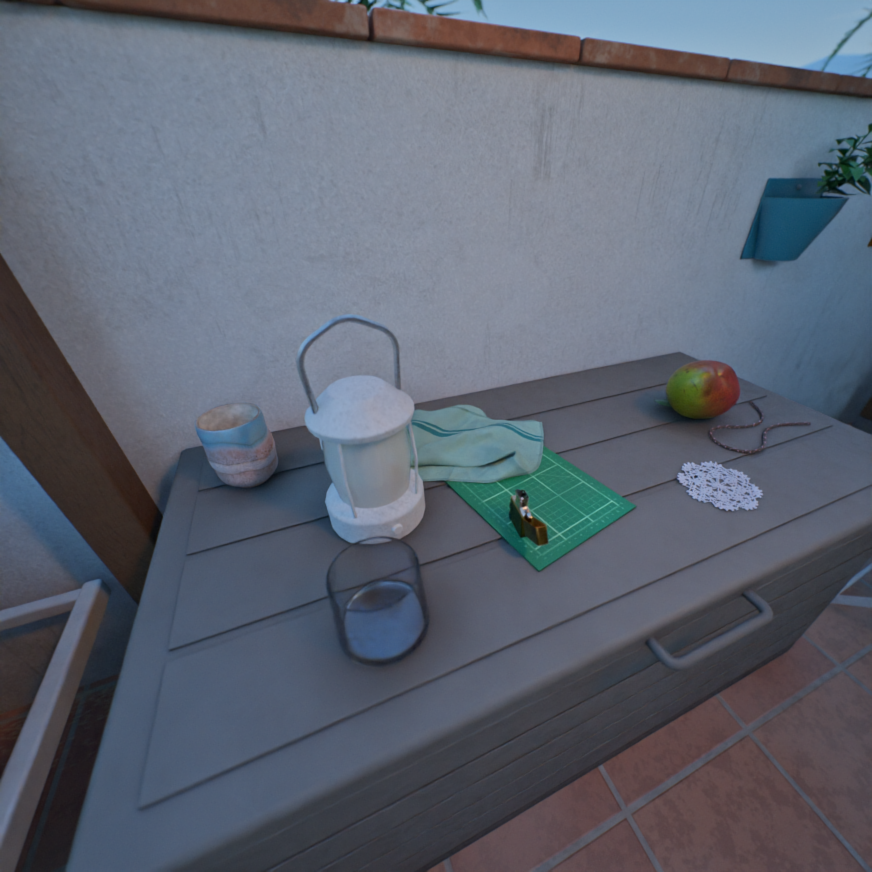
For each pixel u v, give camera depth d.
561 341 0.872
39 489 0.616
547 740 0.498
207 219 0.528
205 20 0.433
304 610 0.406
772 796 0.700
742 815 0.679
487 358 0.819
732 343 1.118
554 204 0.706
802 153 0.867
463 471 0.584
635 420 0.714
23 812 0.450
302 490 0.553
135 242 0.512
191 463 0.607
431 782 0.414
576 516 0.511
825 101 0.820
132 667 0.359
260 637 0.380
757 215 0.899
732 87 0.724
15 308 0.431
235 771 0.297
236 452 0.506
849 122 0.874
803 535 0.494
